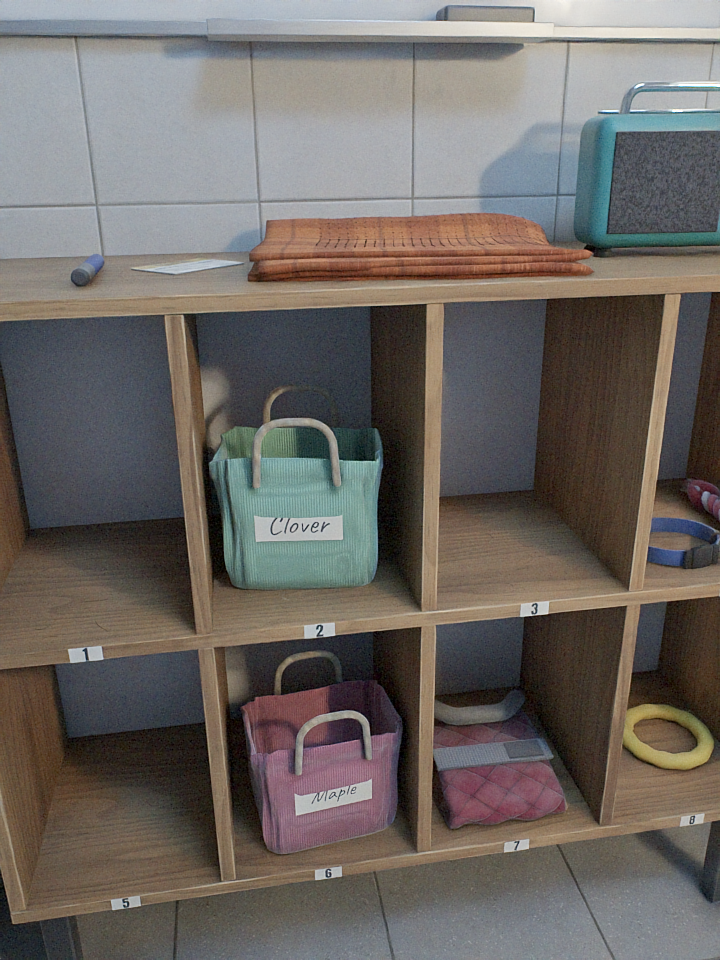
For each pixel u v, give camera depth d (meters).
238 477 0.924
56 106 0.980
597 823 1.118
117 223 1.039
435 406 0.850
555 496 1.181
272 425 0.890
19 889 0.987
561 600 0.963
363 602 0.960
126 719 1.296
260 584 0.978
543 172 1.104
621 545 0.987
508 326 1.165
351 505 0.939
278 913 1.242
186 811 1.146
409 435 0.931
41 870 1.055
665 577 1.008
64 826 1.123
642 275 0.845
